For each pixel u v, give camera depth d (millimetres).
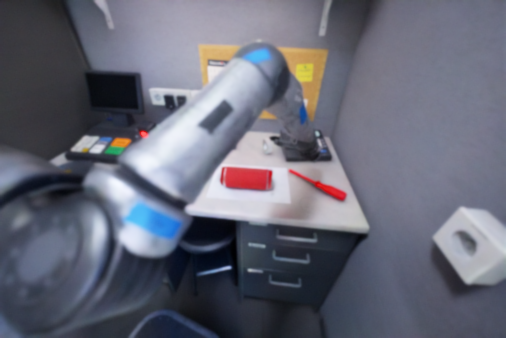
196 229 928
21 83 748
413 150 473
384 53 640
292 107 343
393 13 608
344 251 718
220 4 844
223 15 864
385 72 624
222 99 215
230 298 1105
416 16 503
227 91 220
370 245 625
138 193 156
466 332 320
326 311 965
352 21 827
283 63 257
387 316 515
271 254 777
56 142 889
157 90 1049
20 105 751
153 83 1070
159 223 164
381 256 563
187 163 186
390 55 604
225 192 716
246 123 237
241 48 257
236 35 902
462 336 326
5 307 131
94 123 1070
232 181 692
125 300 161
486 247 267
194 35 920
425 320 399
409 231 464
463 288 331
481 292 304
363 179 707
